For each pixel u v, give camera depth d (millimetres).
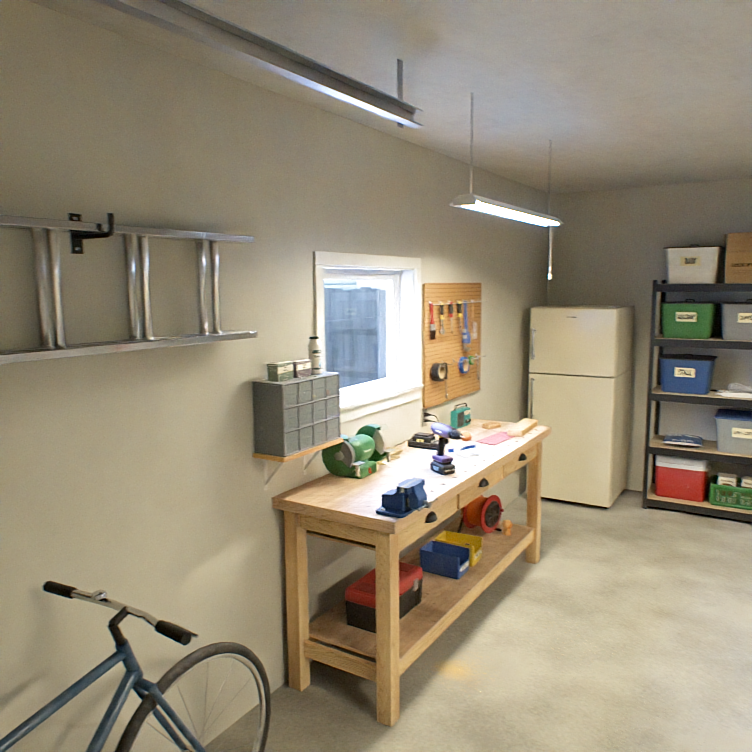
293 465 2995
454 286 4267
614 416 5209
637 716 2783
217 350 2545
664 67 2459
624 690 2962
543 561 4346
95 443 2115
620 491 5613
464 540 3845
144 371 2260
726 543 4618
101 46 2042
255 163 2657
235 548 2704
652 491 5496
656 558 4377
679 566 4251
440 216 4084
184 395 2419
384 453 3313
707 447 5206
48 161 1922
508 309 5190
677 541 4662
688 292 5404
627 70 2490
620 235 5624
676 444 5195
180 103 2317
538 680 3042
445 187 4116
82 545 2099
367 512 2667
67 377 2017
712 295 5316
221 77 2472
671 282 5088
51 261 1823
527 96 2823
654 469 5707
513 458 3826
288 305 2891
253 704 2864
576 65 2428
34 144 1883
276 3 1873
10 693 1928
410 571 3220
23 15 1833
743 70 2502
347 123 3180
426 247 3953
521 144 3793
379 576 2666
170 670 1974
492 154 4078
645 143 3795
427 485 3019
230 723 2746
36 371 1932
